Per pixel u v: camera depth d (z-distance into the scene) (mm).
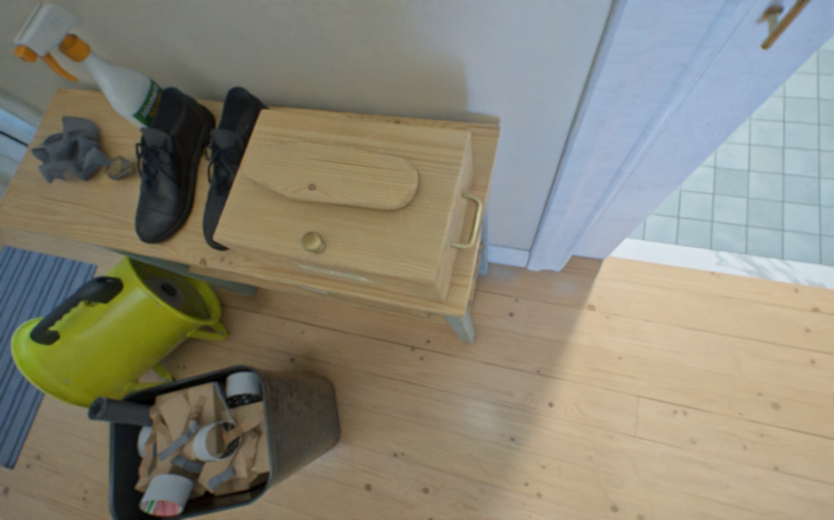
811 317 1140
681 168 723
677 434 1120
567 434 1168
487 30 465
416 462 1218
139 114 643
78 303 1050
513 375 1237
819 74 1324
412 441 1237
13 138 1917
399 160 435
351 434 1274
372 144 491
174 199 632
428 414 1250
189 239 643
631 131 564
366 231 461
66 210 705
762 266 1198
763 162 1279
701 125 607
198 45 607
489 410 1222
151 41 622
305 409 1038
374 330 1353
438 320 970
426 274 435
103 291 1061
